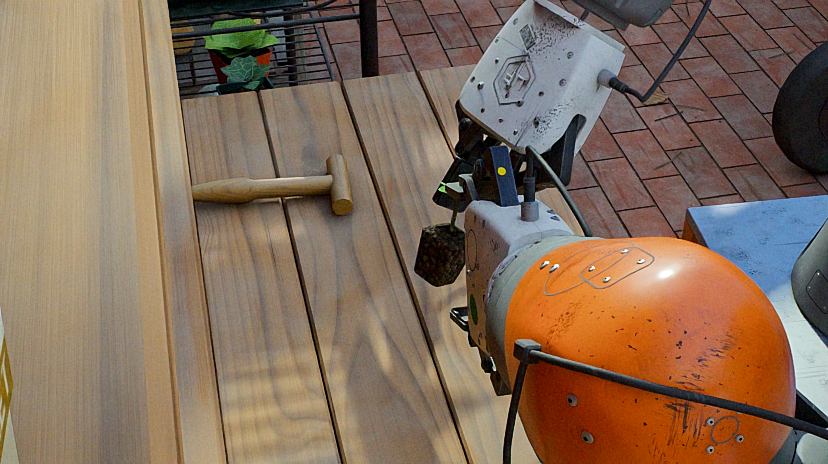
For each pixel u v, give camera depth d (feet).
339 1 11.873
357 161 4.693
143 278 0.584
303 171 4.642
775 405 1.708
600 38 2.759
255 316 3.977
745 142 9.833
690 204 9.162
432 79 5.186
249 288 4.091
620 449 1.664
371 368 3.779
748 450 1.718
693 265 1.708
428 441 3.534
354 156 4.721
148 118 0.726
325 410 3.636
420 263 3.008
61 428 0.504
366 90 5.118
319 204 4.470
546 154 2.881
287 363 3.799
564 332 1.716
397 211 4.432
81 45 0.766
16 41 0.771
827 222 4.399
